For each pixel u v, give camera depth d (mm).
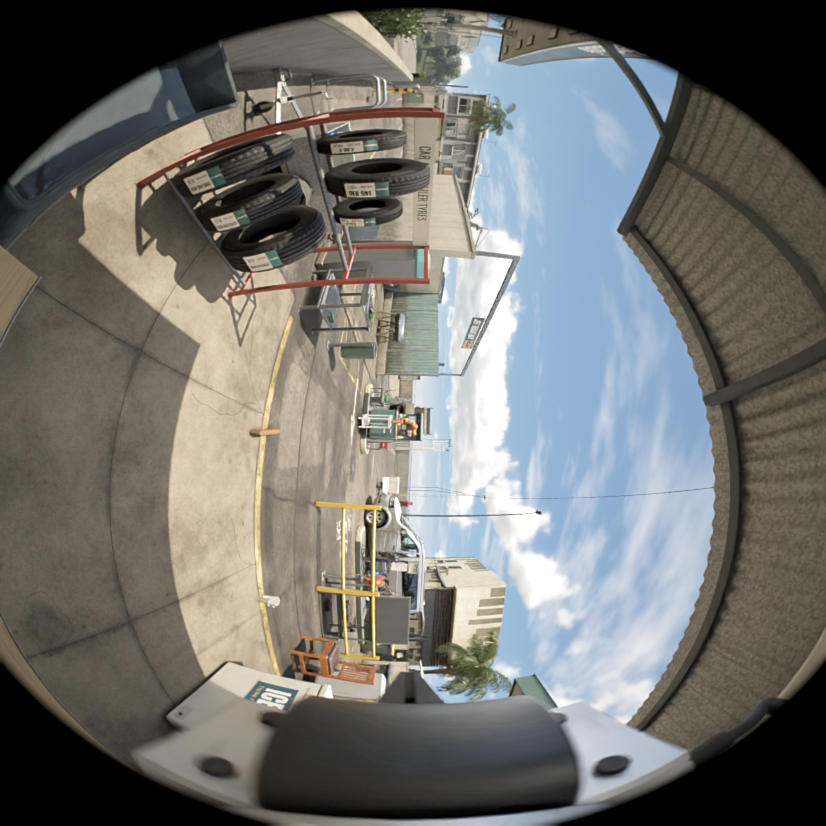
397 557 6759
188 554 1237
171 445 1237
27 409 351
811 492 191
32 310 274
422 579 7774
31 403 369
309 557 3406
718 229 341
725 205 235
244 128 685
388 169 976
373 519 3784
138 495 950
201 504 1468
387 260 3079
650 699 323
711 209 307
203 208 818
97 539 624
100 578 552
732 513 468
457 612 13830
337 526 5025
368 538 8996
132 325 846
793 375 272
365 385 7863
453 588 14285
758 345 388
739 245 292
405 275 3395
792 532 217
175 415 1269
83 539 545
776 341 307
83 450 641
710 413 645
